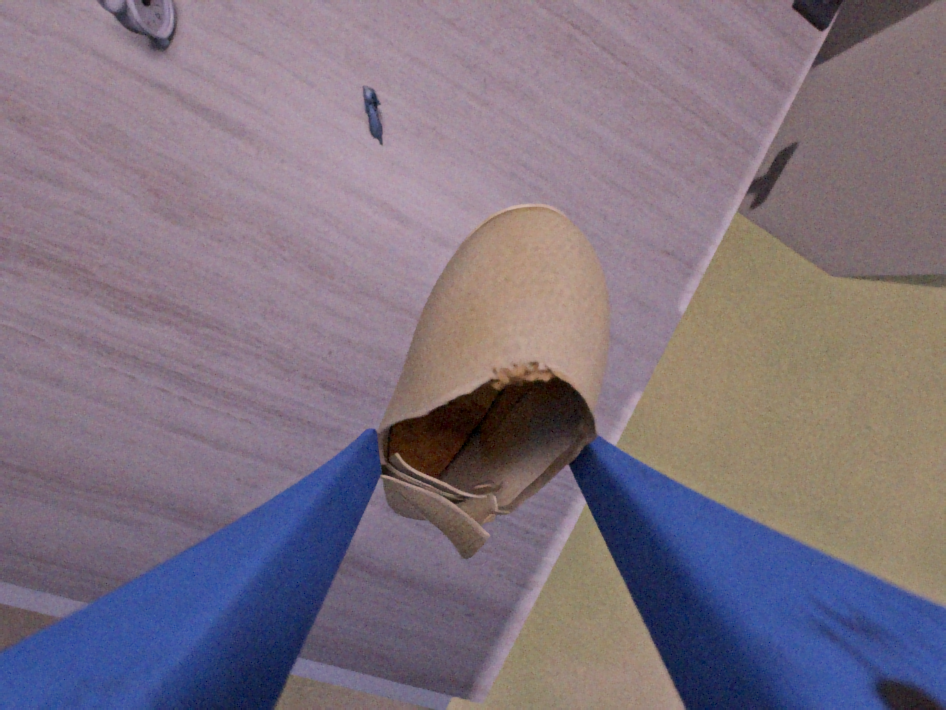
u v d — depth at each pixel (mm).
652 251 534
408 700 567
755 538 58
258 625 58
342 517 94
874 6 699
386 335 489
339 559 90
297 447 489
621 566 80
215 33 416
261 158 439
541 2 467
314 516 79
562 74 482
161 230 432
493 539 552
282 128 439
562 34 476
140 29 378
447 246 487
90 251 424
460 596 555
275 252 455
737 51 516
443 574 546
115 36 402
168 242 435
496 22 461
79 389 440
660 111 509
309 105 440
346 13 434
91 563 467
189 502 476
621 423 561
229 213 441
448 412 219
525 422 158
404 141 462
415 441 258
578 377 77
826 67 837
